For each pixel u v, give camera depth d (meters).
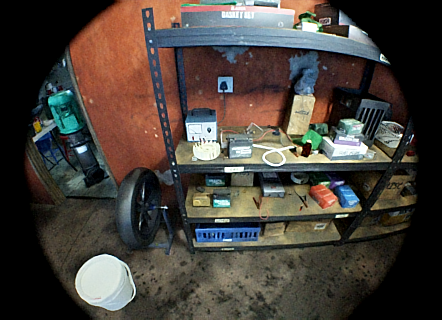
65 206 1.677
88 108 1.089
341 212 1.064
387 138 1.051
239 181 1.257
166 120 0.683
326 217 1.083
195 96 1.074
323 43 0.523
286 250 1.329
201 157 0.814
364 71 0.965
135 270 1.199
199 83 1.028
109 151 1.298
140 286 1.109
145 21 0.480
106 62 0.928
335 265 1.204
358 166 0.837
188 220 1.070
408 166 0.845
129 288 1.032
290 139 1.004
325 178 1.227
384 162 0.826
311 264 1.226
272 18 0.544
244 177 1.229
